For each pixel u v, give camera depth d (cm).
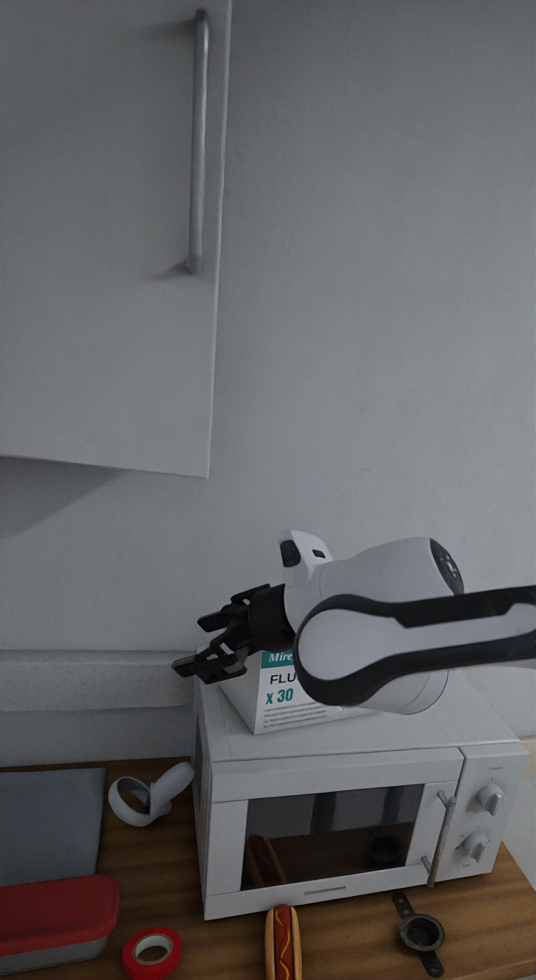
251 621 67.7
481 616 49.9
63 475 90.3
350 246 90.7
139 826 99.0
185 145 55.7
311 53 79.2
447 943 92.7
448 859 99.8
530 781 162.3
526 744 151.4
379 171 87.8
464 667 51.6
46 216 54.3
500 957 92.4
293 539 66.3
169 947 81.4
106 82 51.9
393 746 88.9
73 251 56.1
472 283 99.7
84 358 60.0
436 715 99.3
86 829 97.0
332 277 91.7
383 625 51.8
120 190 55.4
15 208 53.3
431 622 50.8
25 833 94.1
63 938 74.1
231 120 79.2
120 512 95.5
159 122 54.3
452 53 84.8
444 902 99.8
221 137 56.4
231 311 88.8
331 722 91.2
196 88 51.5
